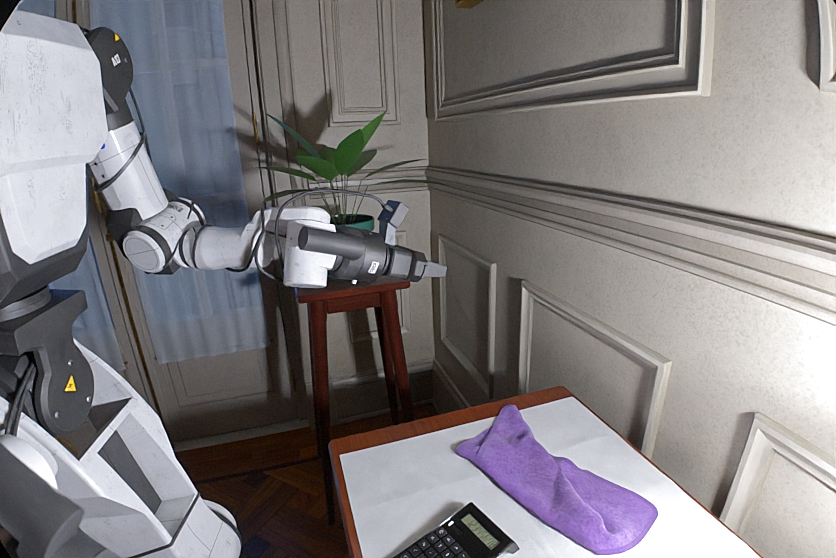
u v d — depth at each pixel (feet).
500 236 3.891
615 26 2.216
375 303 4.170
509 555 1.711
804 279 1.450
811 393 1.501
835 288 1.339
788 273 1.509
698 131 1.859
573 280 2.949
